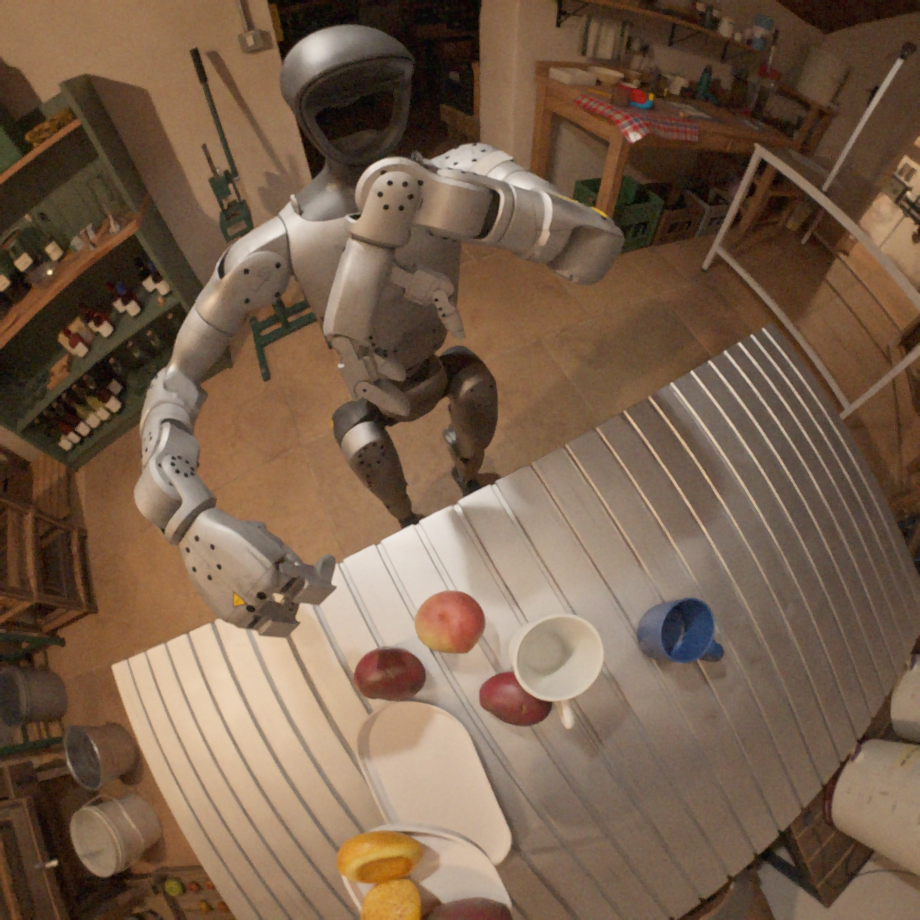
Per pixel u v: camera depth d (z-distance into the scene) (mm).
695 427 604
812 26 961
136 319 1168
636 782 384
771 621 466
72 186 694
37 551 907
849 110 1265
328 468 1444
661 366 1619
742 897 310
